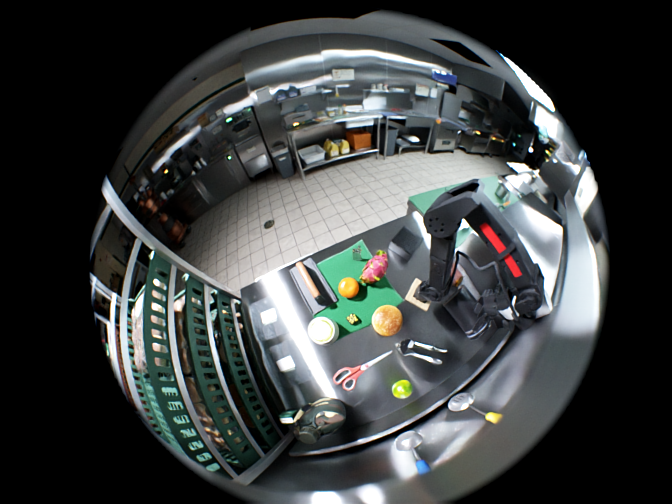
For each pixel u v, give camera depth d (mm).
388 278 591
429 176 2309
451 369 418
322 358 478
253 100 1192
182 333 330
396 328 469
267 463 150
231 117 1298
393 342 488
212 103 1018
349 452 243
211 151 1878
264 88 1090
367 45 717
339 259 637
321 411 291
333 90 1567
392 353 472
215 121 1413
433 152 2806
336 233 1830
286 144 2188
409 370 439
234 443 149
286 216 2023
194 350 265
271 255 1759
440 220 236
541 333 204
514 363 228
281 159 2114
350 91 1661
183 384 155
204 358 287
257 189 2440
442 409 287
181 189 1618
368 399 405
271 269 1676
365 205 2009
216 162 1728
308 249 1757
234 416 238
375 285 581
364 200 2055
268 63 678
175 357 180
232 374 366
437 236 266
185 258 1904
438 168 2453
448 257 303
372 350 482
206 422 181
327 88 1501
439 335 481
